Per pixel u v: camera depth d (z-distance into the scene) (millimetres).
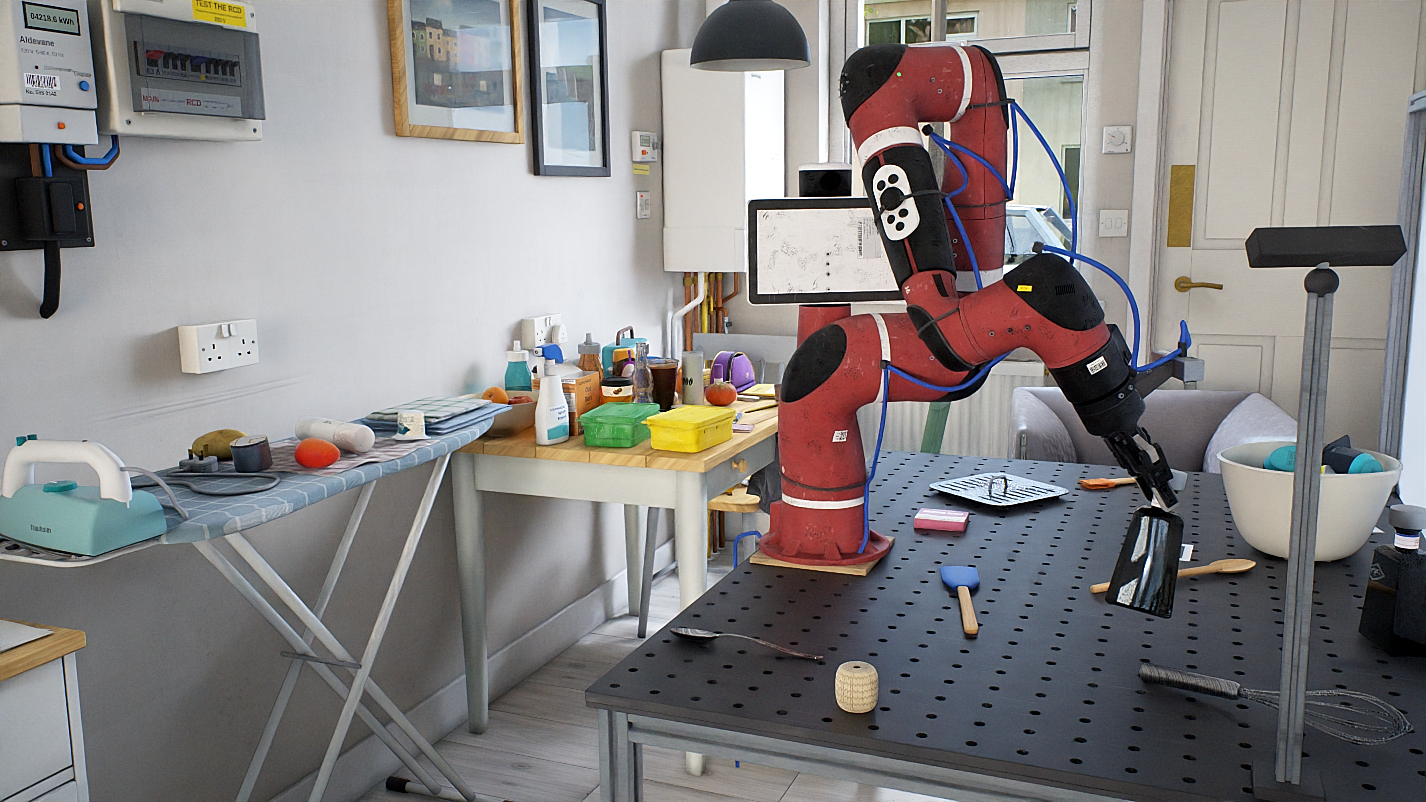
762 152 3984
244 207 2271
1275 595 1705
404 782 2672
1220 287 3790
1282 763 1148
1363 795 1149
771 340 3714
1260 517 1839
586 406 2868
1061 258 1415
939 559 1887
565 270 3408
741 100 3813
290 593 2037
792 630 1589
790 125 4235
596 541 3673
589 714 3063
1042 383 3937
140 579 2096
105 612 2034
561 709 3095
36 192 1814
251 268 2295
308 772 2522
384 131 2638
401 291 2721
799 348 1785
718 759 2810
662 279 4017
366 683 2241
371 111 2595
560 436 2750
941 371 1755
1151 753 1234
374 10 2589
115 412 2029
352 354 2577
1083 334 1404
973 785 1259
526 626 3312
